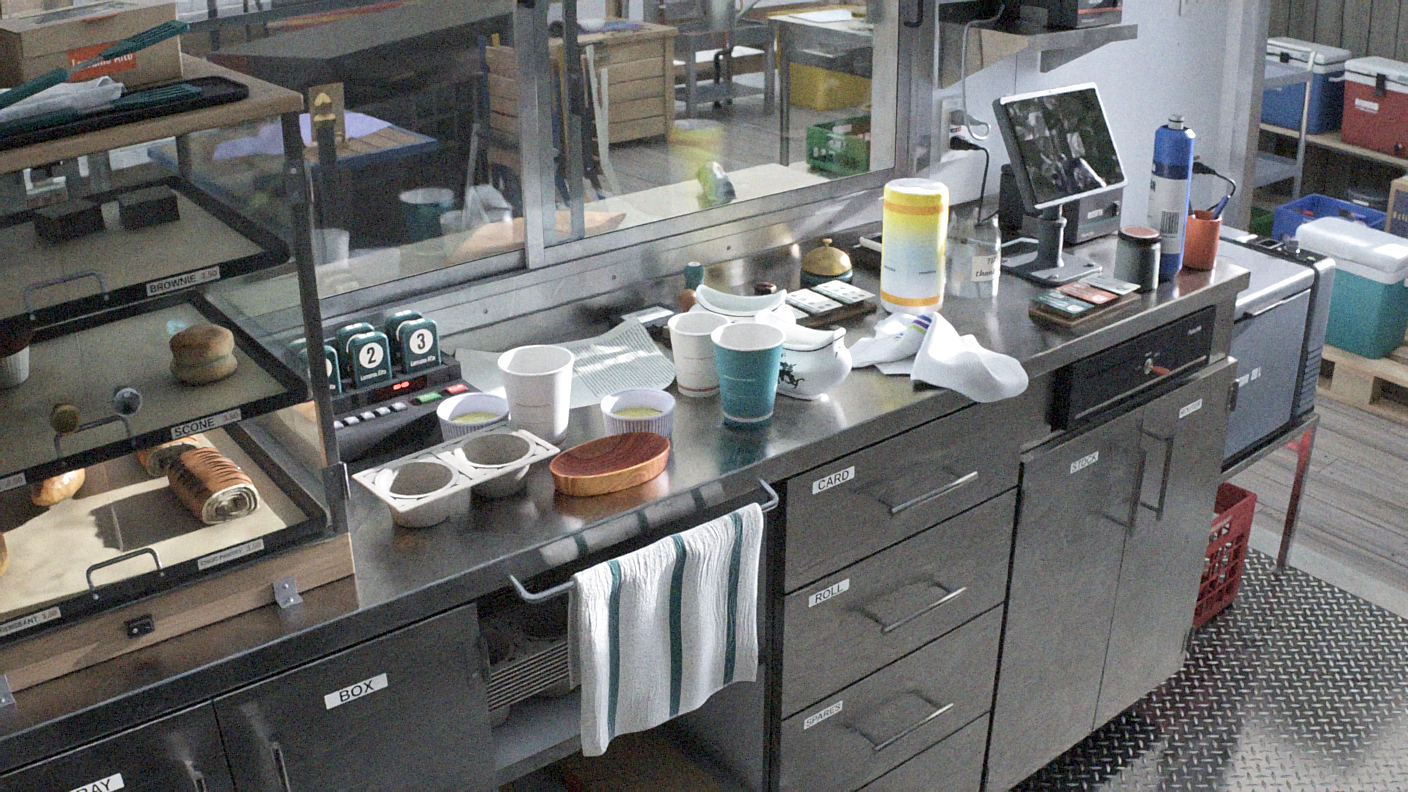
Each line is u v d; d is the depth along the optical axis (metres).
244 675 1.219
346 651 1.286
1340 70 5.401
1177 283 2.127
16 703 1.121
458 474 1.445
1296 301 2.604
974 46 2.184
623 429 1.589
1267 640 2.749
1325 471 3.463
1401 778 2.292
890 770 1.972
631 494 1.497
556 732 1.578
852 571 1.743
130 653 1.203
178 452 1.410
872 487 1.712
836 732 1.843
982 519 1.895
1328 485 3.388
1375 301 3.749
